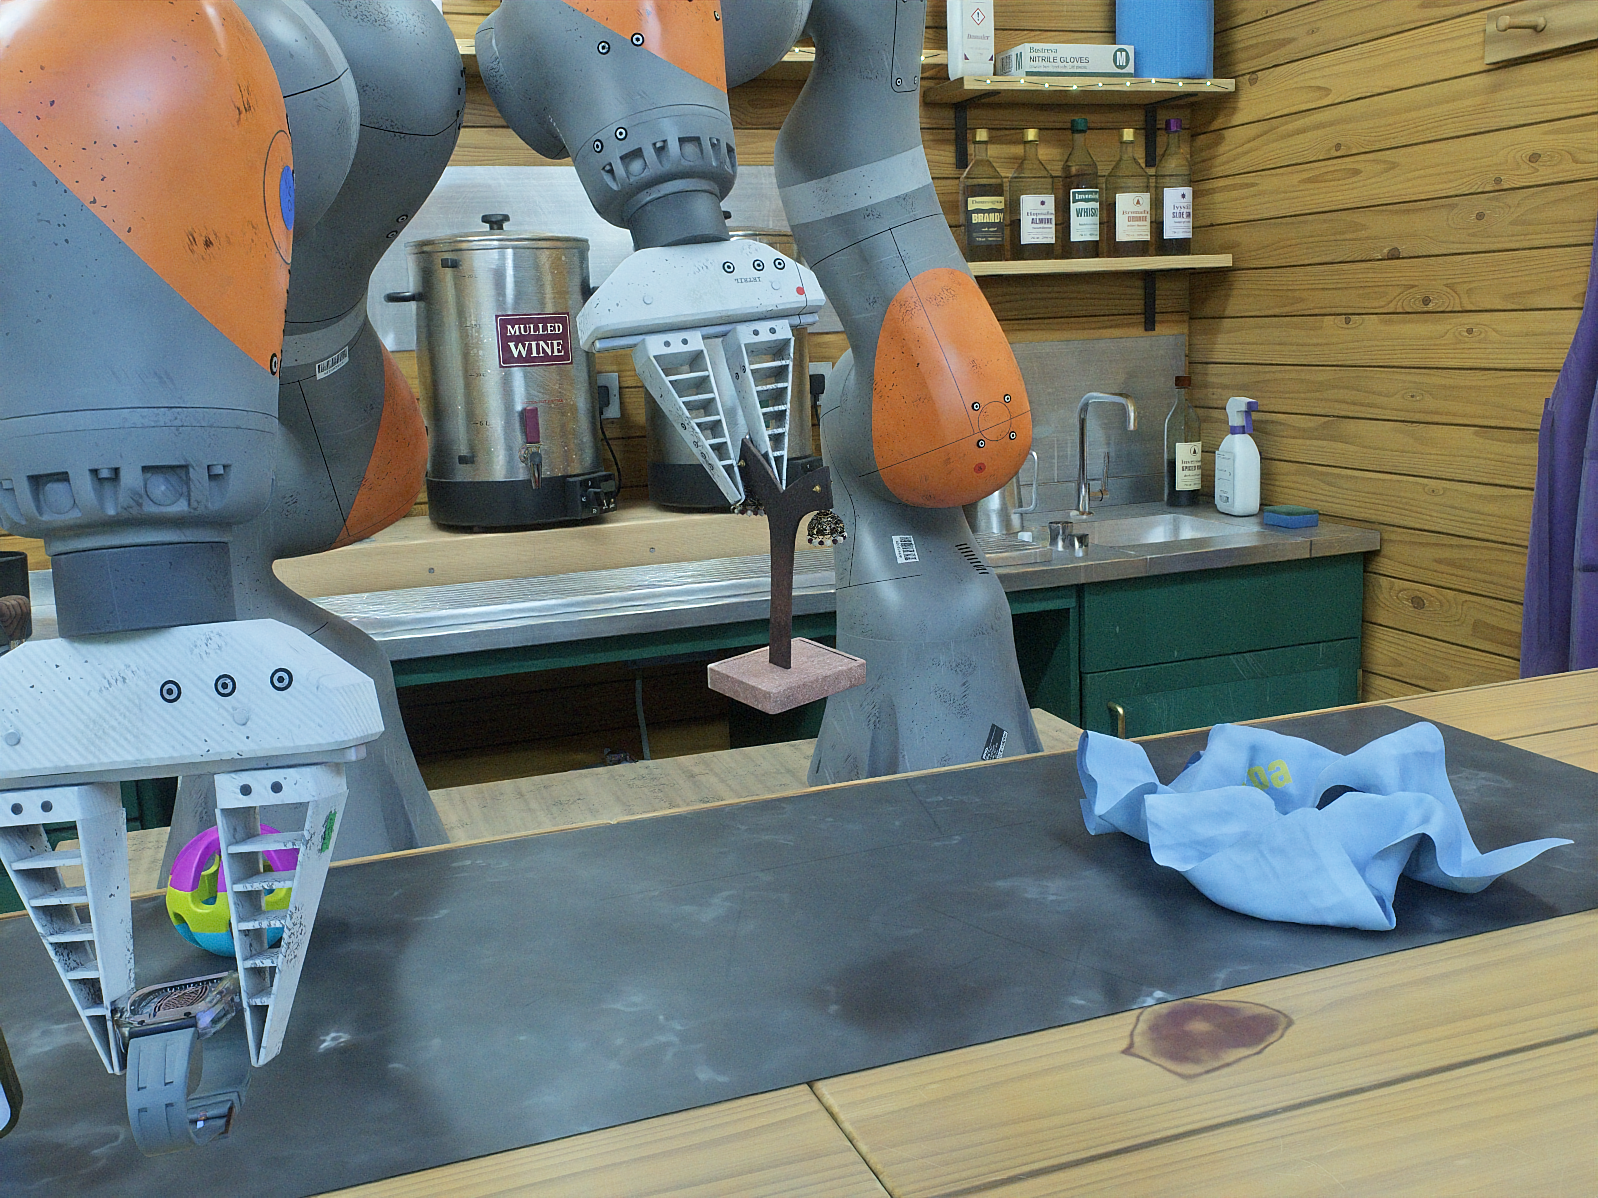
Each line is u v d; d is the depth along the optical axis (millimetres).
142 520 521
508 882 1050
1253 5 2952
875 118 1281
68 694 540
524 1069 786
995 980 866
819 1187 671
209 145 514
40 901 554
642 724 2909
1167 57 2936
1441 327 2573
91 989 565
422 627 2221
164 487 519
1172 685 2680
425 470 1271
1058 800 1175
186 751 533
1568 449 2283
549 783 1524
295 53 680
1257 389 3058
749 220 2878
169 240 509
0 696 544
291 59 677
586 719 2930
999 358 1318
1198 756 1150
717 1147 706
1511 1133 693
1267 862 928
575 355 2484
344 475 1179
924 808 1169
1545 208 2347
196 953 953
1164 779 1216
